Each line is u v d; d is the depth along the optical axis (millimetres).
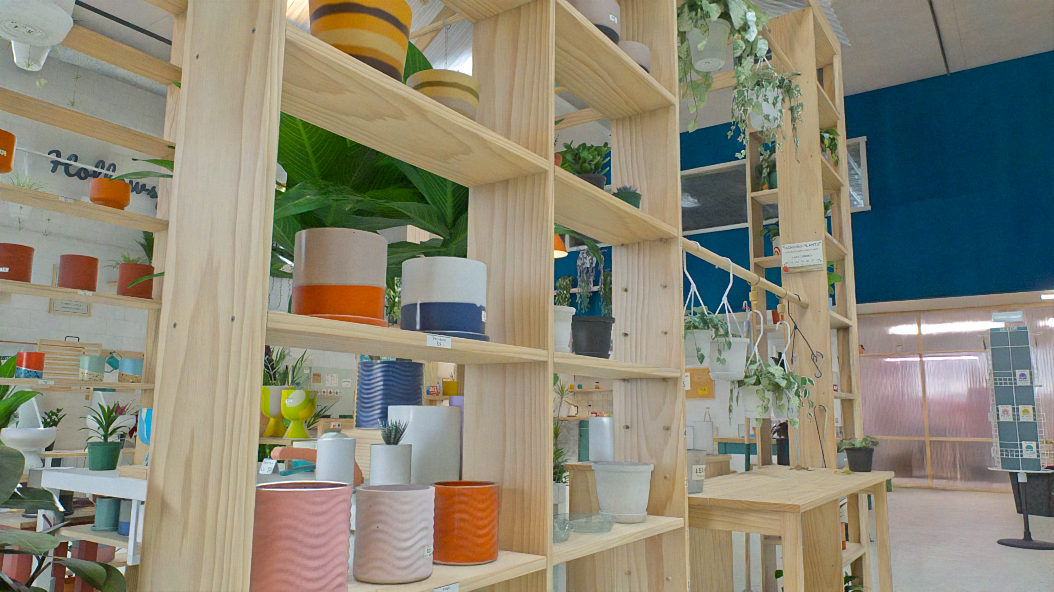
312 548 882
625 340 1853
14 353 7922
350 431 2164
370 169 2162
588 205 1543
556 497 1981
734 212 14039
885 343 14307
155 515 852
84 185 8654
